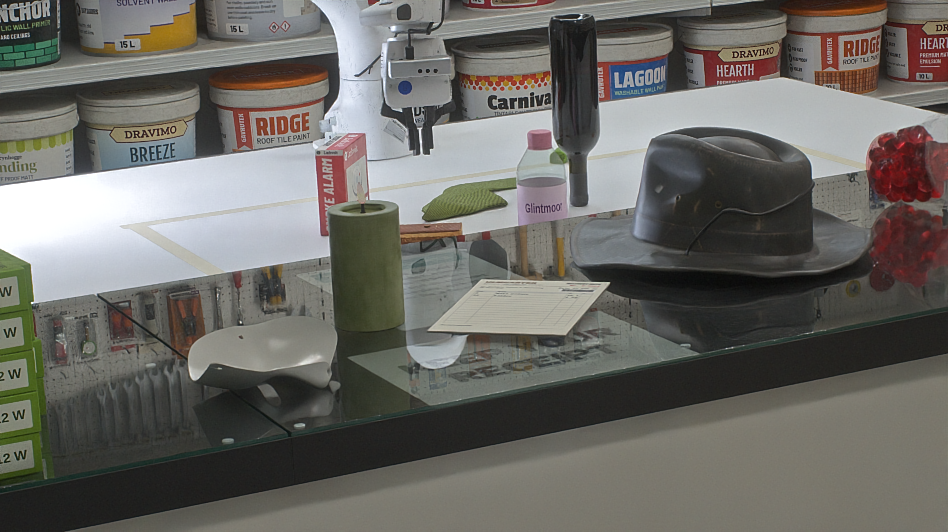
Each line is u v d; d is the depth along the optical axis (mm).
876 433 2460
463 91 6112
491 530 2280
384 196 3854
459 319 2474
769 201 2603
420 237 3452
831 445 2438
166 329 2537
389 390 2279
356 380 2317
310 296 2643
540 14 5958
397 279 2455
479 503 2268
